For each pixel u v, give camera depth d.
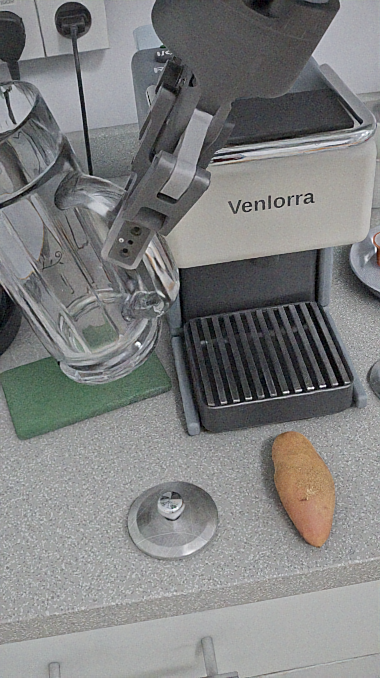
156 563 0.530
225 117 0.333
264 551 0.530
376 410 0.621
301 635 0.637
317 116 0.497
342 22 0.876
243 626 0.611
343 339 0.689
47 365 0.679
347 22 0.877
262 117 0.501
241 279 0.648
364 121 0.465
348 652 0.675
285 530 0.542
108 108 0.906
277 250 0.529
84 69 0.870
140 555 0.536
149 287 0.769
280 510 0.555
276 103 0.516
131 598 0.511
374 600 0.614
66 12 0.789
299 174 0.489
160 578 0.521
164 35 0.322
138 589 0.515
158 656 0.625
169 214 0.353
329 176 0.493
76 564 0.534
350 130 0.455
